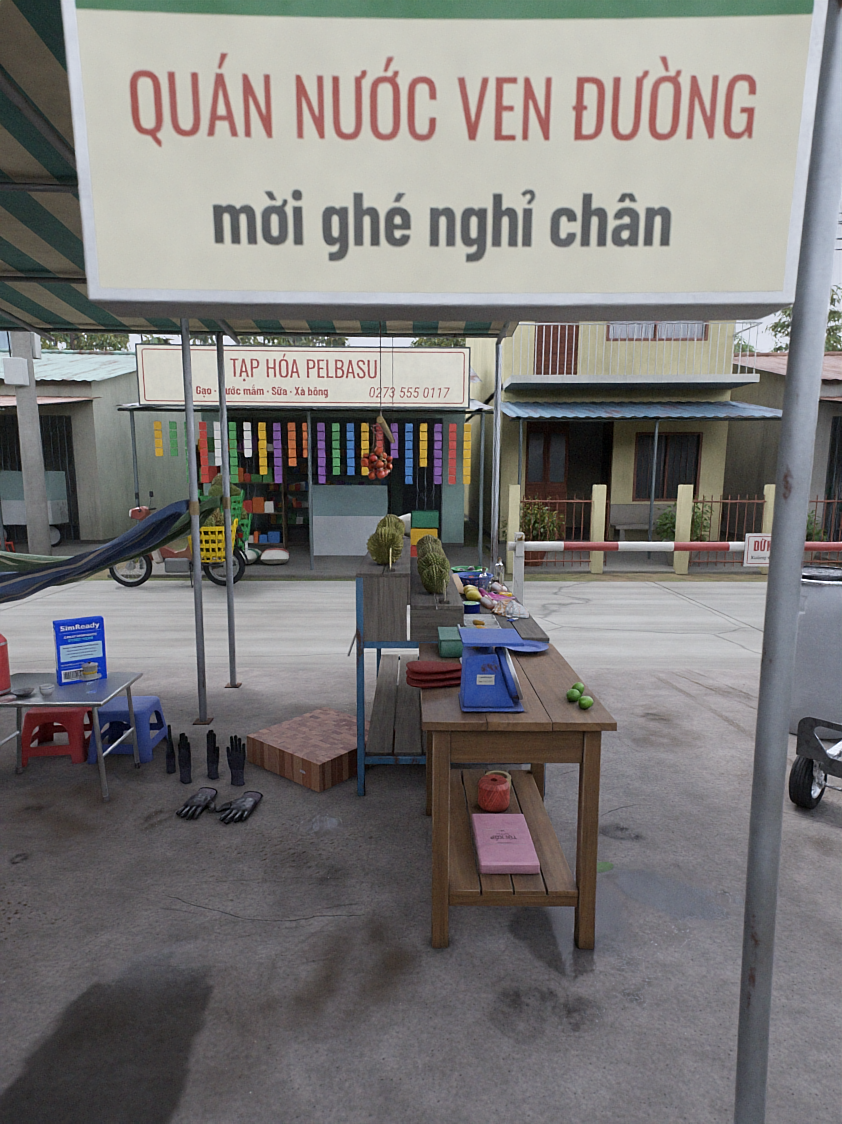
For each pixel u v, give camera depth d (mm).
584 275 995
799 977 2114
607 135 969
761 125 969
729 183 979
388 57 952
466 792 2833
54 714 3574
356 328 4696
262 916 2361
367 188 976
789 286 1001
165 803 3152
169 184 973
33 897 2482
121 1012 1963
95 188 973
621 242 989
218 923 2327
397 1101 1690
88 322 4648
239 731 4009
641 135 969
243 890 2504
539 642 2934
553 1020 1931
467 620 3364
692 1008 1983
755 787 1164
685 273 996
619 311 1029
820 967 2158
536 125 966
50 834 2898
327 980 2071
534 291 998
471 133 966
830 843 2860
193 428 3898
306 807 3108
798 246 994
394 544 3282
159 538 4177
